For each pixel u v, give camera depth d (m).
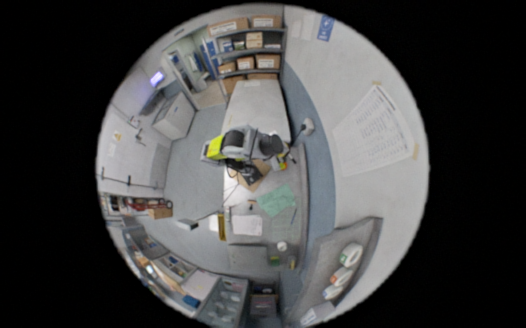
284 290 0.586
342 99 0.214
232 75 1.036
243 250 0.527
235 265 0.508
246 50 0.550
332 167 0.352
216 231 1.347
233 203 0.641
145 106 0.585
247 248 0.532
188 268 0.929
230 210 0.629
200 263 1.112
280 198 0.632
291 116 0.905
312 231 0.465
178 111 1.328
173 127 1.321
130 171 0.549
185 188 1.525
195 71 1.570
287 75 0.771
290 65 0.594
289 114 0.969
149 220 1.250
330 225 0.315
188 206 1.442
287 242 0.565
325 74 0.238
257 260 0.503
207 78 2.194
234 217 0.614
